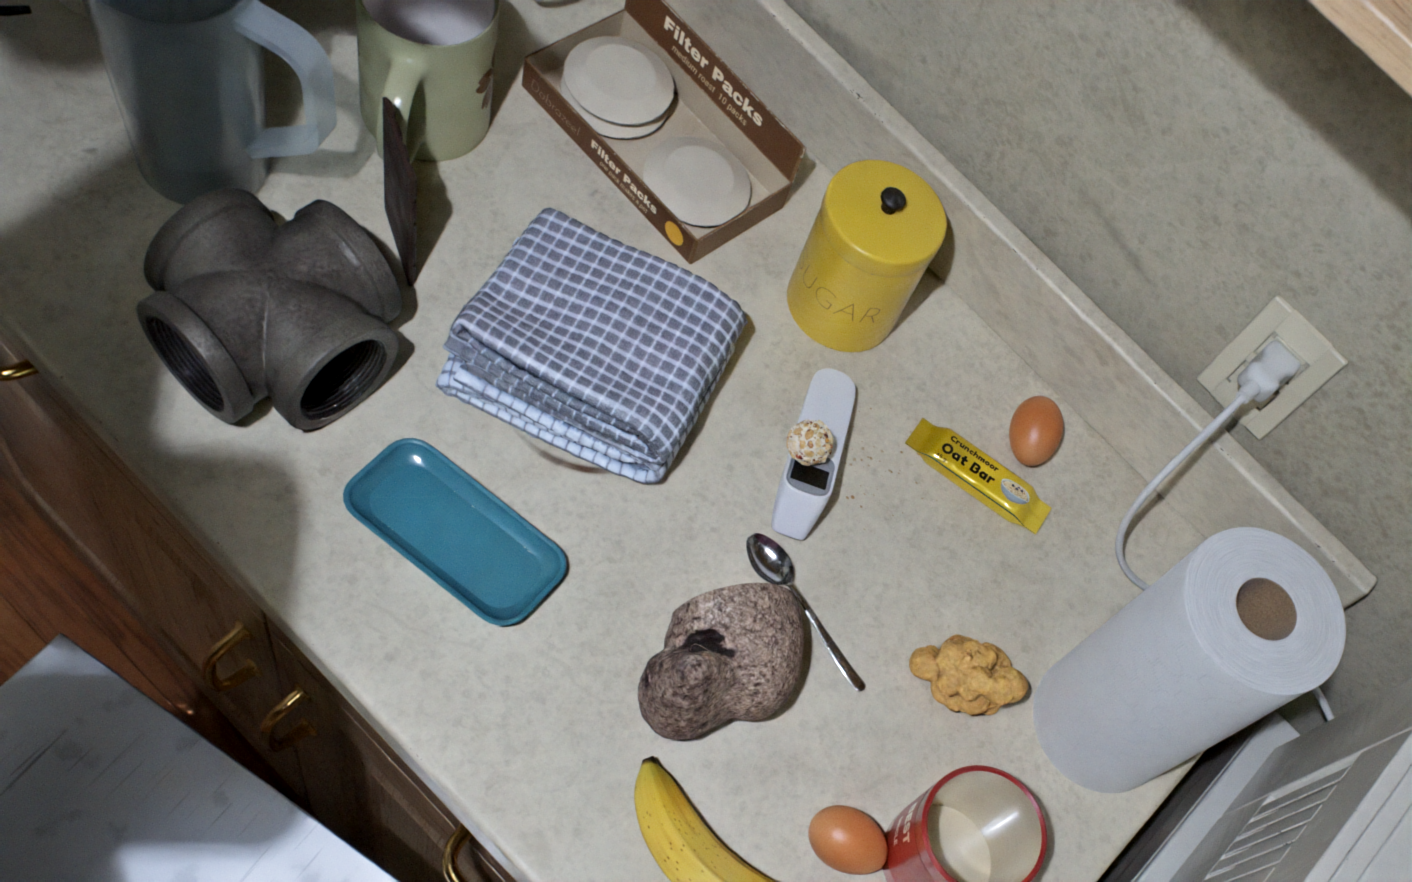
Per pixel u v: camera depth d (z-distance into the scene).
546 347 0.951
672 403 0.967
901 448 1.090
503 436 0.994
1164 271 1.045
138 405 0.925
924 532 1.067
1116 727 0.934
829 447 0.991
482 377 0.964
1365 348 0.966
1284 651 0.837
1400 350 0.948
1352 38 0.613
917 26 1.062
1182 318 1.062
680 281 1.006
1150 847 1.129
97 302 0.944
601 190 1.102
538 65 1.111
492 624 0.938
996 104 1.056
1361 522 1.065
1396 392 0.971
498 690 0.922
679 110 1.153
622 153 1.119
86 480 1.266
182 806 0.998
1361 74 0.847
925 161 1.095
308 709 1.205
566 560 0.972
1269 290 0.991
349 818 1.460
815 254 1.040
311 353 0.880
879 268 1.007
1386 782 0.859
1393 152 0.864
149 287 0.959
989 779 0.914
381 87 1.003
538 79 1.094
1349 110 0.866
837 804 0.961
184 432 0.927
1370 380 0.980
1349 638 1.151
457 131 1.046
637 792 0.897
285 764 1.525
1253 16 0.871
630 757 0.930
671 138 1.140
